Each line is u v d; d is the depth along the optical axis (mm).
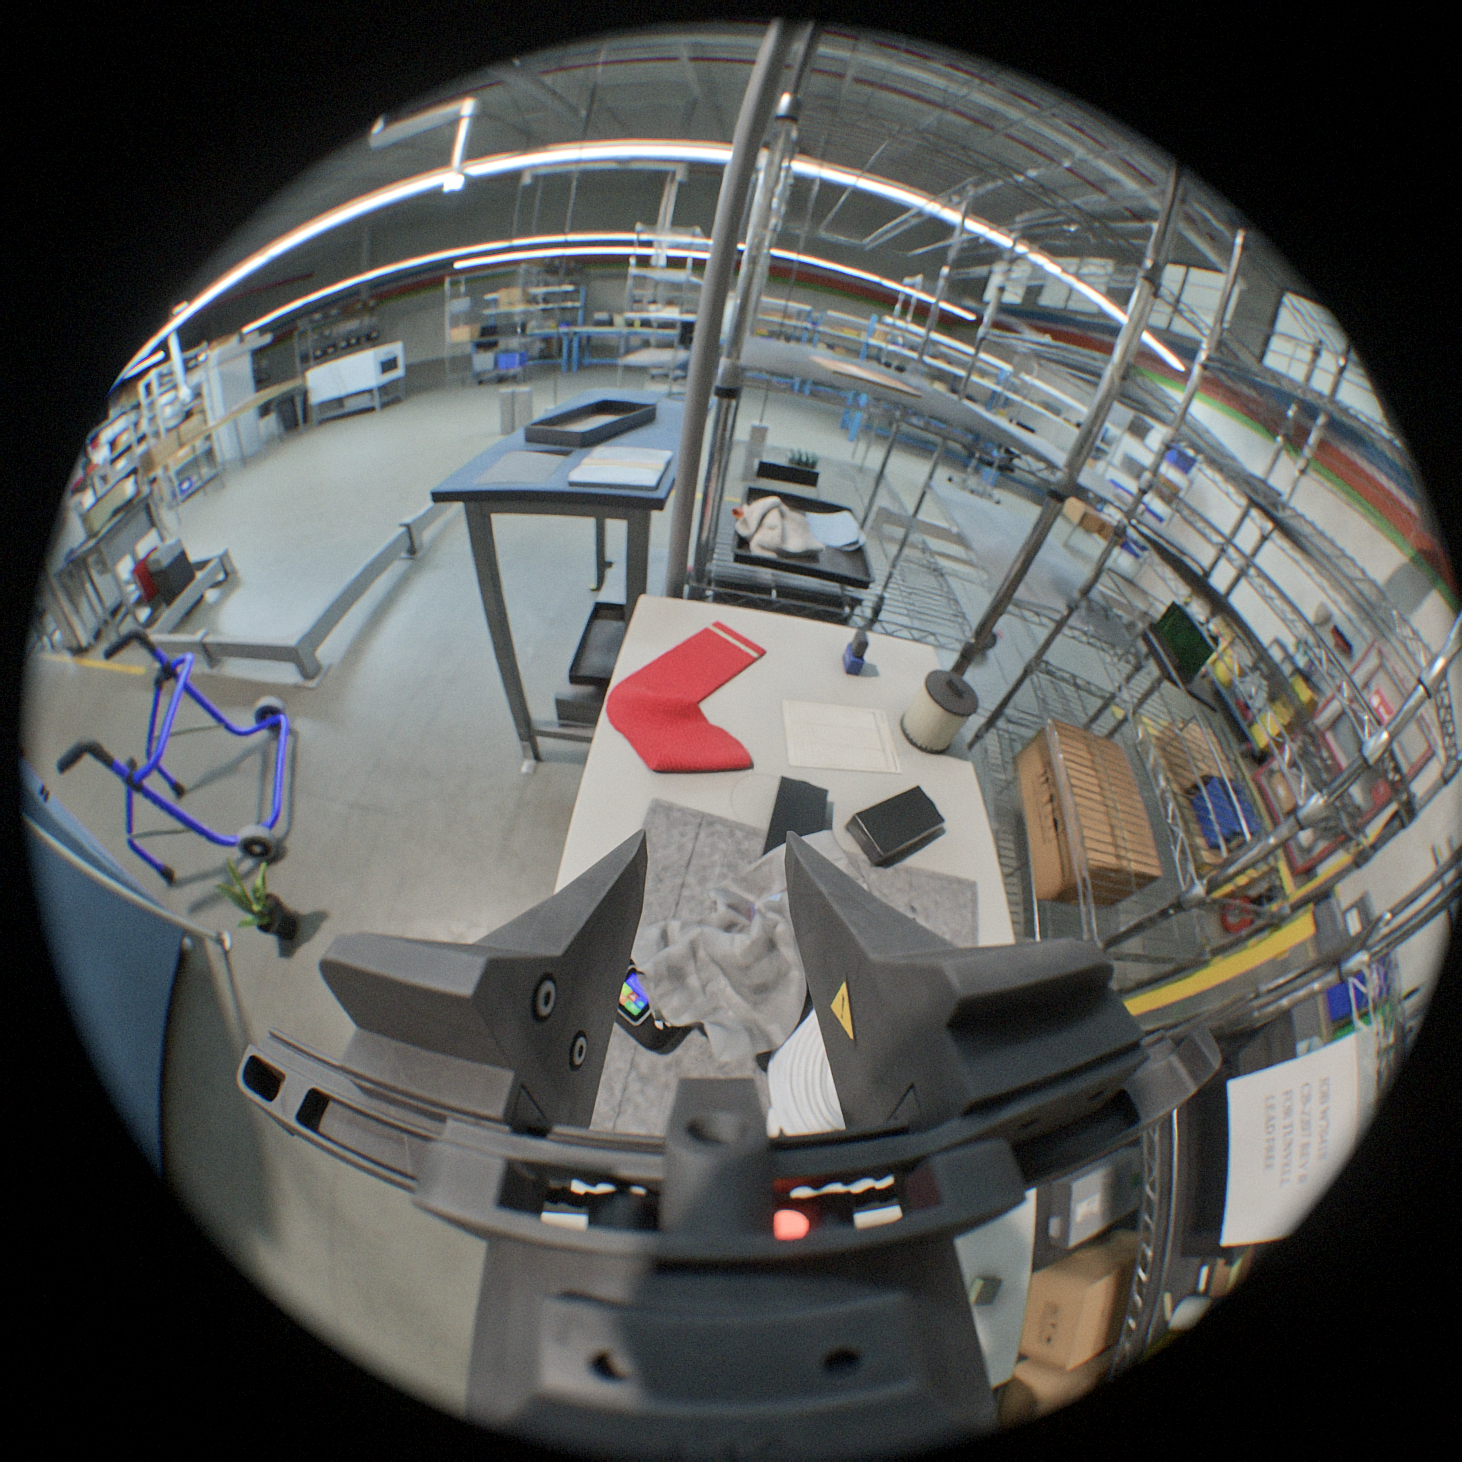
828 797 531
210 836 737
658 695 546
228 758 1028
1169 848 1582
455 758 1278
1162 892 1420
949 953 60
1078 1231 421
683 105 2104
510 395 2915
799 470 1206
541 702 1471
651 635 648
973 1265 215
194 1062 420
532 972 57
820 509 1133
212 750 1017
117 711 857
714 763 516
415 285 6184
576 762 1358
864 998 71
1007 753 1725
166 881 667
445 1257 446
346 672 1385
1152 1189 639
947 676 575
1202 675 2809
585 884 90
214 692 1158
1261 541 582
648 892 422
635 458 762
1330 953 303
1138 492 677
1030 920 1275
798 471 1209
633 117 2391
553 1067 60
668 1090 314
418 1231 469
